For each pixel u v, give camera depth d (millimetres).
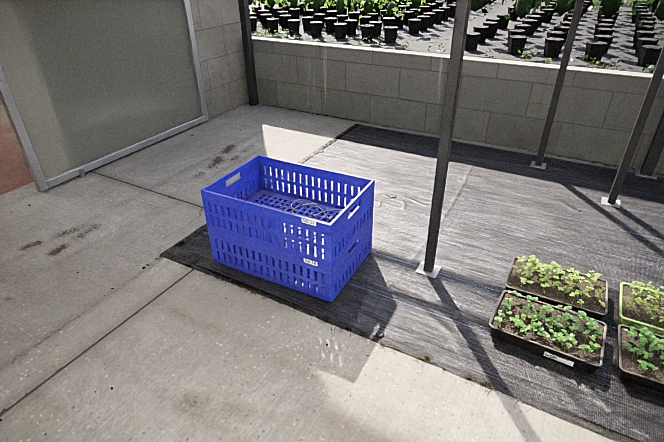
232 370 1495
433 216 1779
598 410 1348
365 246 1981
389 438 1282
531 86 2839
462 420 1327
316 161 2924
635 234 2150
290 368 1499
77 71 2644
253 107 3923
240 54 3816
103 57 2722
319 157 2979
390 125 3465
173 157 3015
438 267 1946
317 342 1595
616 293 1793
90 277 1928
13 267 1996
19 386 1452
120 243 2146
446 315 1701
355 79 3430
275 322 1682
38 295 1832
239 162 2931
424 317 1693
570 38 2414
